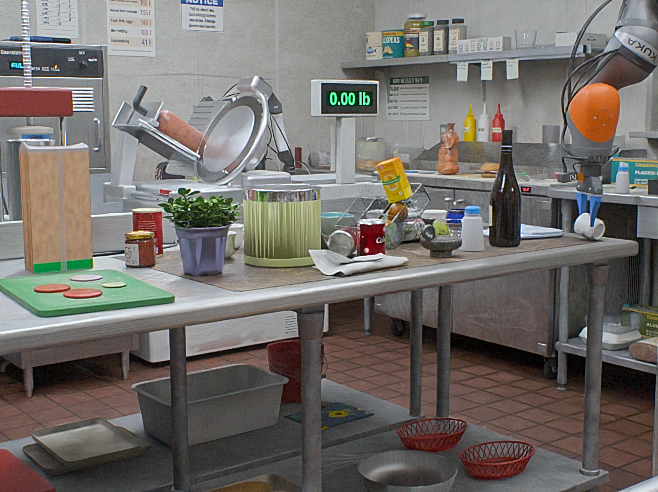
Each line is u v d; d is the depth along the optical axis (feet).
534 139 16.847
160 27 16.966
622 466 10.928
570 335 14.327
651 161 13.696
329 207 9.210
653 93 14.886
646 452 11.374
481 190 15.026
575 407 13.114
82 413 12.922
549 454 9.043
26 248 6.786
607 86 7.987
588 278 8.302
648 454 11.307
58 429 9.709
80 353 13.869
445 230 7.878
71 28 15.952
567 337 13.786
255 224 6.886
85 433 9.698
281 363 10.923
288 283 6.253
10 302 5.676
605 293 14.756
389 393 13.796
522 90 16.967
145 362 15.555
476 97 17.867
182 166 9.990
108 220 7.804
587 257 7.847
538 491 8.162
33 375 14.804
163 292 5.751
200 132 9.971
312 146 19.327
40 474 8.842
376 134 20.257
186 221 6.401
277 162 18.830
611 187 13.523
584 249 7.839
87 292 5.655
